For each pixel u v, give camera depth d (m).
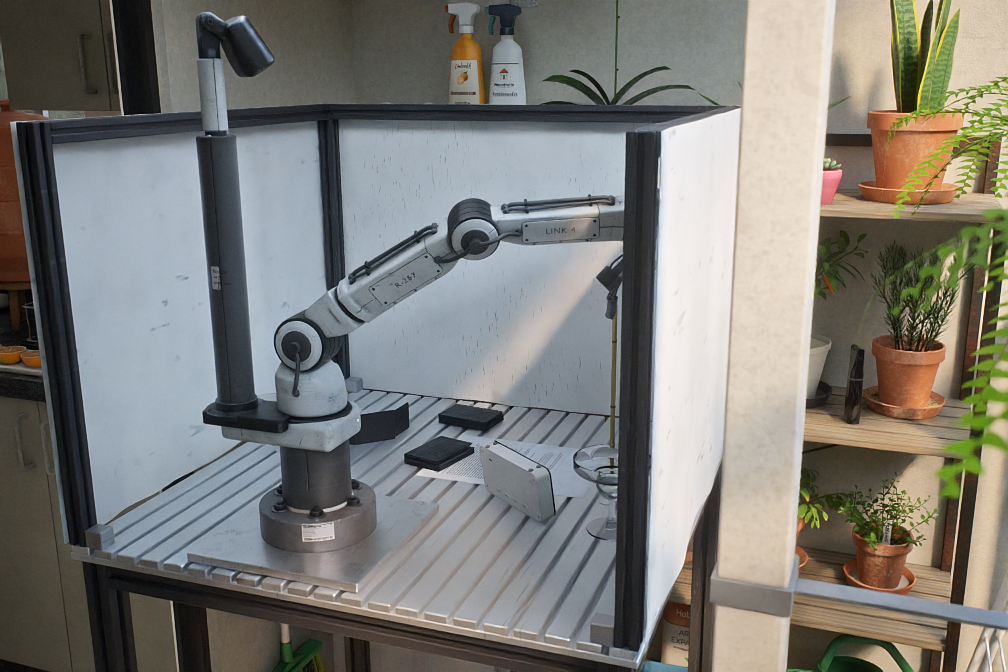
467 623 1.262
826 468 2.302
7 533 2.507
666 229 1.117
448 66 2.403
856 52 2.072
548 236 1.327
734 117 1.576
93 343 1.489
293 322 1.377
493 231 1.303
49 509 2.433
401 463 1.780
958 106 2.028
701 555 1.951
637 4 2.209
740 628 0.865
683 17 2.180
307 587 1.344
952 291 1.973
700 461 1.549
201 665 2.170
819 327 2.232
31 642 2.572
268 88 2.162
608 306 1.516
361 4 2.446
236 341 1.391
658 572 1.266
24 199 1.353
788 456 0.814
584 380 2.004
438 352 2.101
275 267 1.943
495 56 2.240
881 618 2.054
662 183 1.057
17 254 2.697
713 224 1.462
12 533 2.501
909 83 1.918
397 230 2.069
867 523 2.153
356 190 2.076
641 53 2.231
